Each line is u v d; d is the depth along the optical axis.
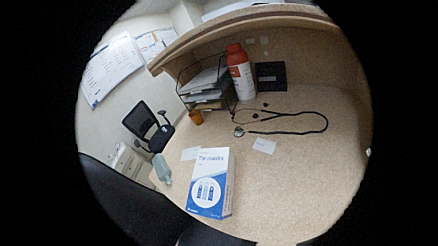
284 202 0.181
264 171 0.267
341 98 0.292
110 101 0.816
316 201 0.135
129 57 0.929
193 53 0.592
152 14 0.881
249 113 0.462
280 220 0.148
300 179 0.204
